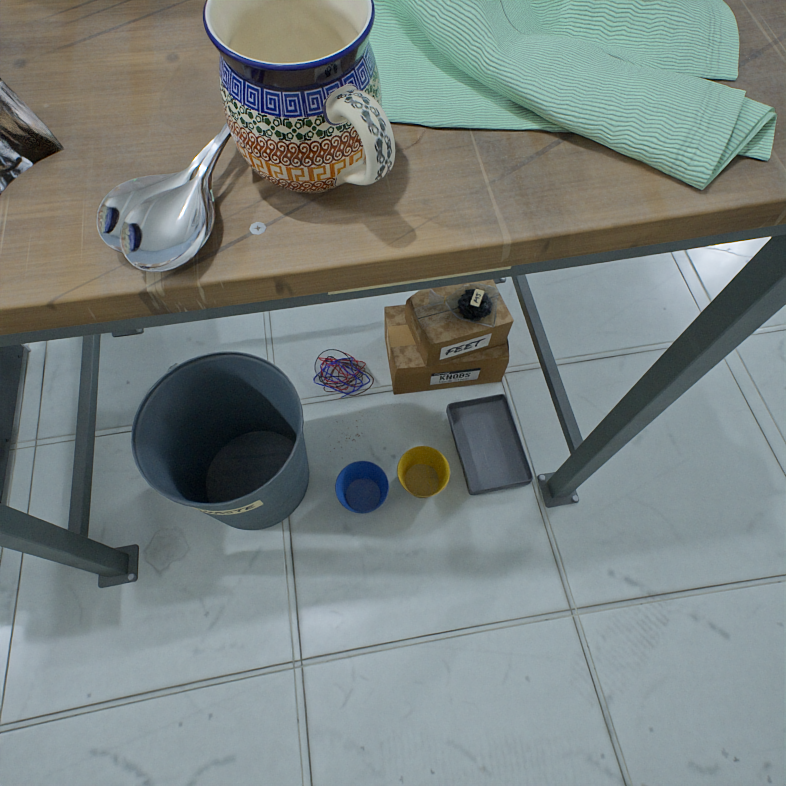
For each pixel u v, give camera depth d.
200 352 1.276
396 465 1.158
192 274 0.333
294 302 0.405
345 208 0.355
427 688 0.984
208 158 0.338
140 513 1.117
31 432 1.192
